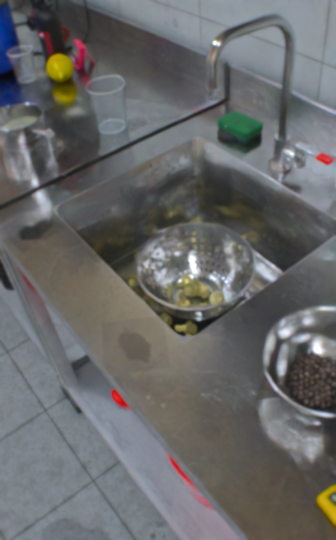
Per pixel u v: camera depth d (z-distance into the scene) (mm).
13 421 1554
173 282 1146
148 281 1132
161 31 1376
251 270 1038
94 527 1312
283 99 917
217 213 1259
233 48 1179
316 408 650
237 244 1100
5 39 1398
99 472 1423
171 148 1117
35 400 1604
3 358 1728
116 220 1135
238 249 1100
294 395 659
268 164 1036
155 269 1123
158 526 1305
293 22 992
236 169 1095
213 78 764
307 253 1040
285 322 683
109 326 777
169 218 1253
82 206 1045
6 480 1418
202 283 1143
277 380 666
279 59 1079
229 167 1113
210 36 1222
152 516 1326
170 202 1221
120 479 1405
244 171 1075
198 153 1172
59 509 1352
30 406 1589
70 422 1542
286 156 989
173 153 1130
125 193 1105
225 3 1118
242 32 743
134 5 1413
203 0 1171
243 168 1072
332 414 575
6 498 1379
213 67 750
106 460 1448
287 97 911
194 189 1250
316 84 1032
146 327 771
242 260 1187
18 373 1681
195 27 1250
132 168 1075
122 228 1163
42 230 947
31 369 1689
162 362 724
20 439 1509
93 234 1113
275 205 1047
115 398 1362
